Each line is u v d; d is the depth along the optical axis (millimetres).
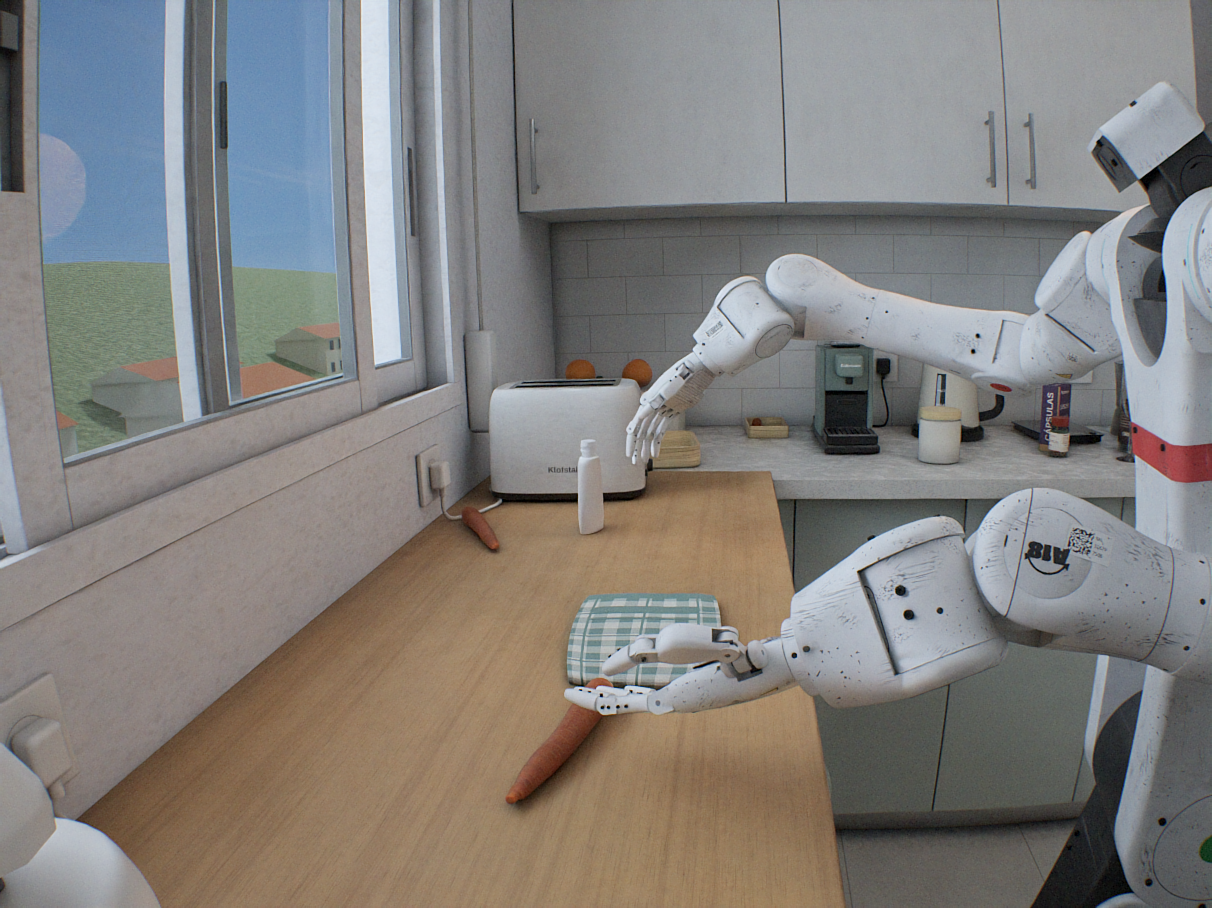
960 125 1640
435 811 552
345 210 1020
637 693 617
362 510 1051
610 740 646
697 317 2139
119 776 568
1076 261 717
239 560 766
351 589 997
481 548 1151
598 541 1168
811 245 2059
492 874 485
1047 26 1559
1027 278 1995
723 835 519
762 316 1060
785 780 578
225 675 733
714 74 1692
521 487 1381
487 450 1607
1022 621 436
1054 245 1966
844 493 1567
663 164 1749
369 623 891
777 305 1082
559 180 1787
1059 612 425
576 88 1738
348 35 983
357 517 1036
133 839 494
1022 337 916
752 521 1239
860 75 1649
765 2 1641
